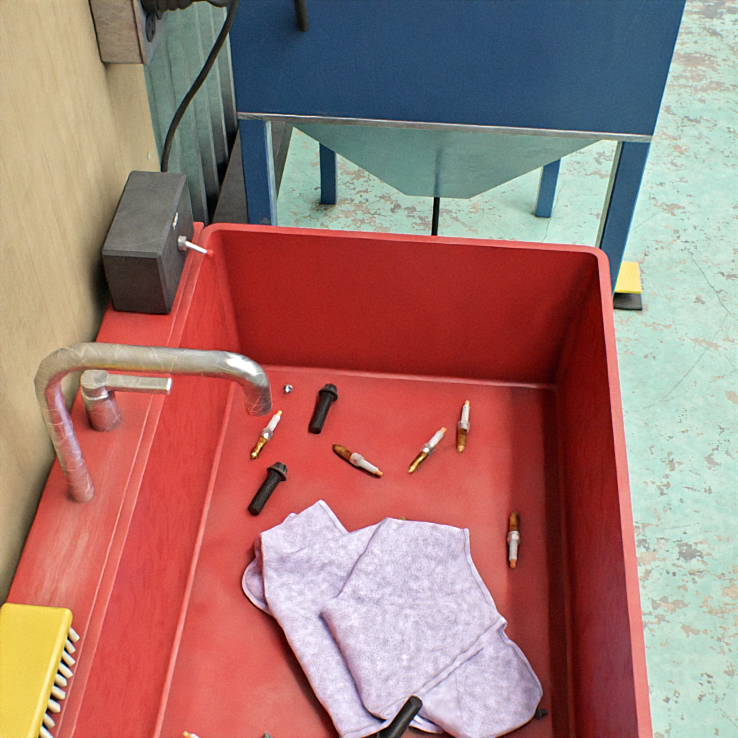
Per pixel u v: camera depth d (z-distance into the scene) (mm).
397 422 1359
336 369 1413
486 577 1209
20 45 917
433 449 1319
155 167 1393
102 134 1162
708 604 1939
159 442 1074
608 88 1407
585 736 1042
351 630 1105
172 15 2009
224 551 1229
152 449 1050
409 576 1184
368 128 1606
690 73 3100
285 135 2677
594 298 1227
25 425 992
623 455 1042
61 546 967
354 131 1628
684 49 3187
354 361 1401
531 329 1334
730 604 1939
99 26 1104
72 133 1065
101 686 918
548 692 1117
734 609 1932
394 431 1349
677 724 1786
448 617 1129
